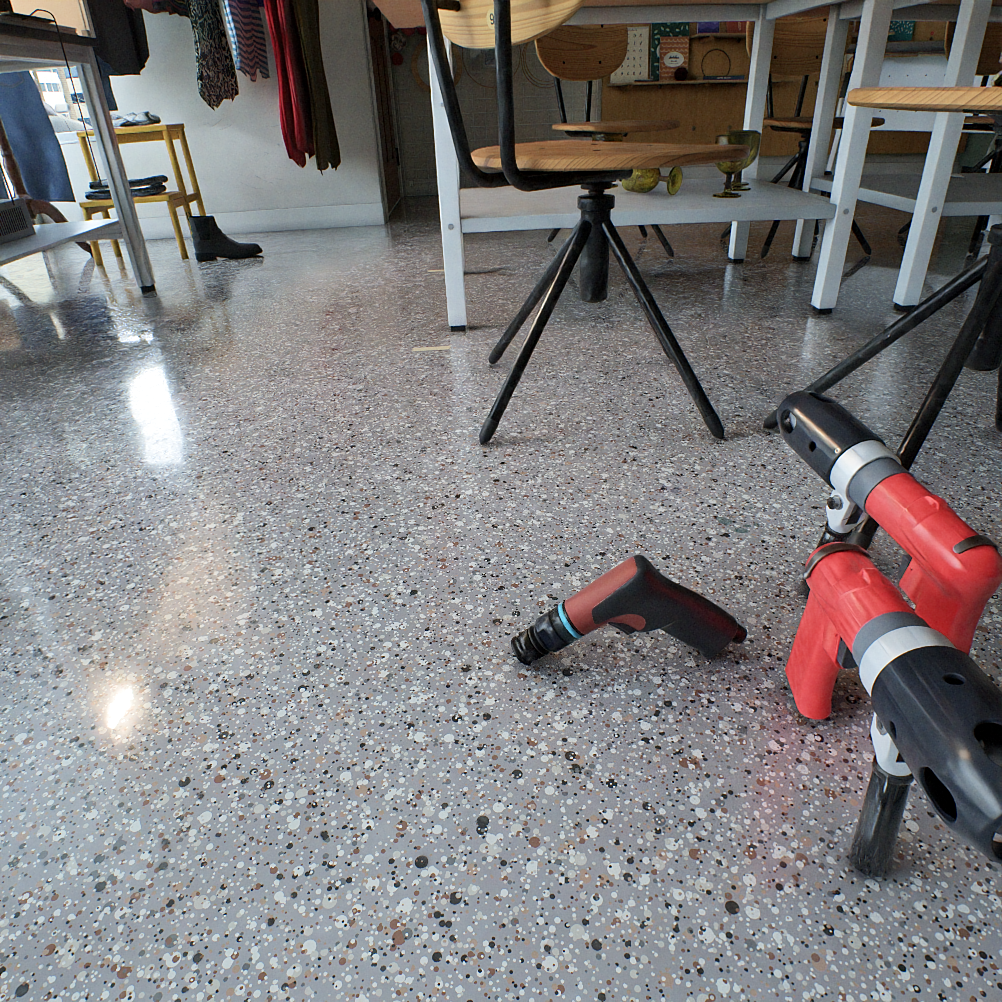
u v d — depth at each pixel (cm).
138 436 119.7
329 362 150.1
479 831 52.0
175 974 43.5
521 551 84.4
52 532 92.6
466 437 113.6
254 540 88.9
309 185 314.9
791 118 223.6
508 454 107.6
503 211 160.7
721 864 48.9
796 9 168.4
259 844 51.6
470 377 138.2
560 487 97.9
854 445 63.4
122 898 48.0
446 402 127.2
